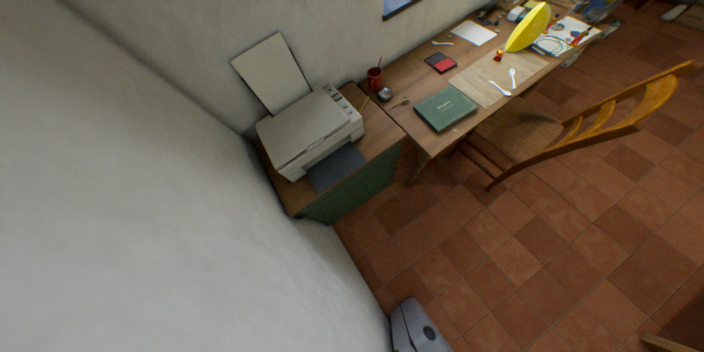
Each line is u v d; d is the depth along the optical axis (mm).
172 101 495
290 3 570
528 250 1168
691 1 1605
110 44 402
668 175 1164
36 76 231
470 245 1244
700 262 976
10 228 147
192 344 214
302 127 705
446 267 1222
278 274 461
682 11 1565
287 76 715
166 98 478
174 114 469
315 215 967
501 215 1276
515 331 1028
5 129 178
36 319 134
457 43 996
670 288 962
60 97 243
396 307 1187
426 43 1039
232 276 331
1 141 171
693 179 1128
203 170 443
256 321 316
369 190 1197
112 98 322
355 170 762
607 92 1464
